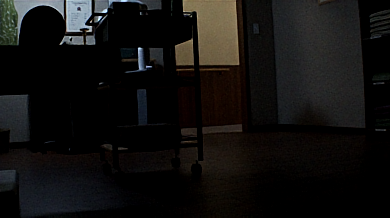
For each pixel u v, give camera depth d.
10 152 3.363
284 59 4.714
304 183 1.706
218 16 6.074
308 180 1.763
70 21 3.929
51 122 3.480
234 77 6.156
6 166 2.527
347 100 3.810
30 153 3.258
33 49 1.186
